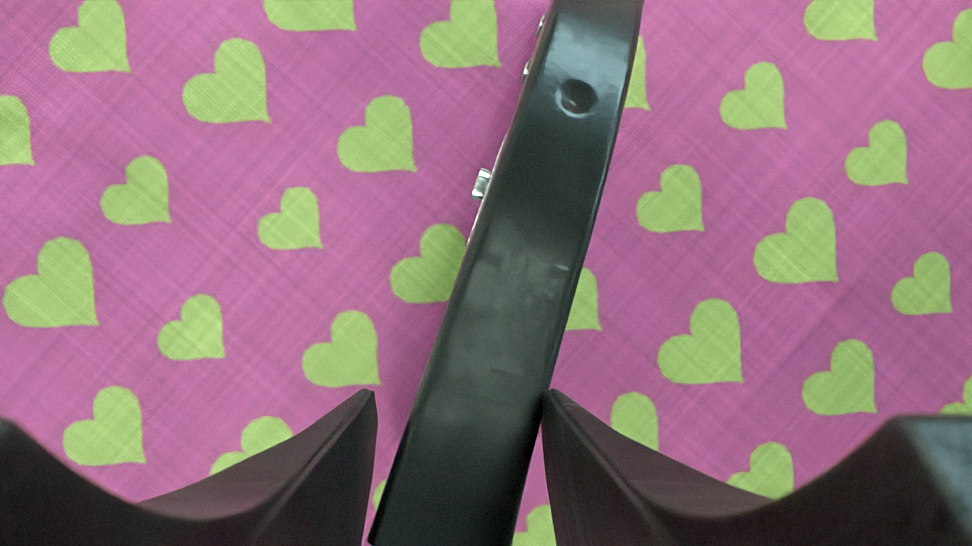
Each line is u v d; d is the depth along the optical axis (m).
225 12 0.238
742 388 0.252
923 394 0.255
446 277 0.245
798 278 0.252
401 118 0.242
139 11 0.237
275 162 0.241
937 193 0.253
